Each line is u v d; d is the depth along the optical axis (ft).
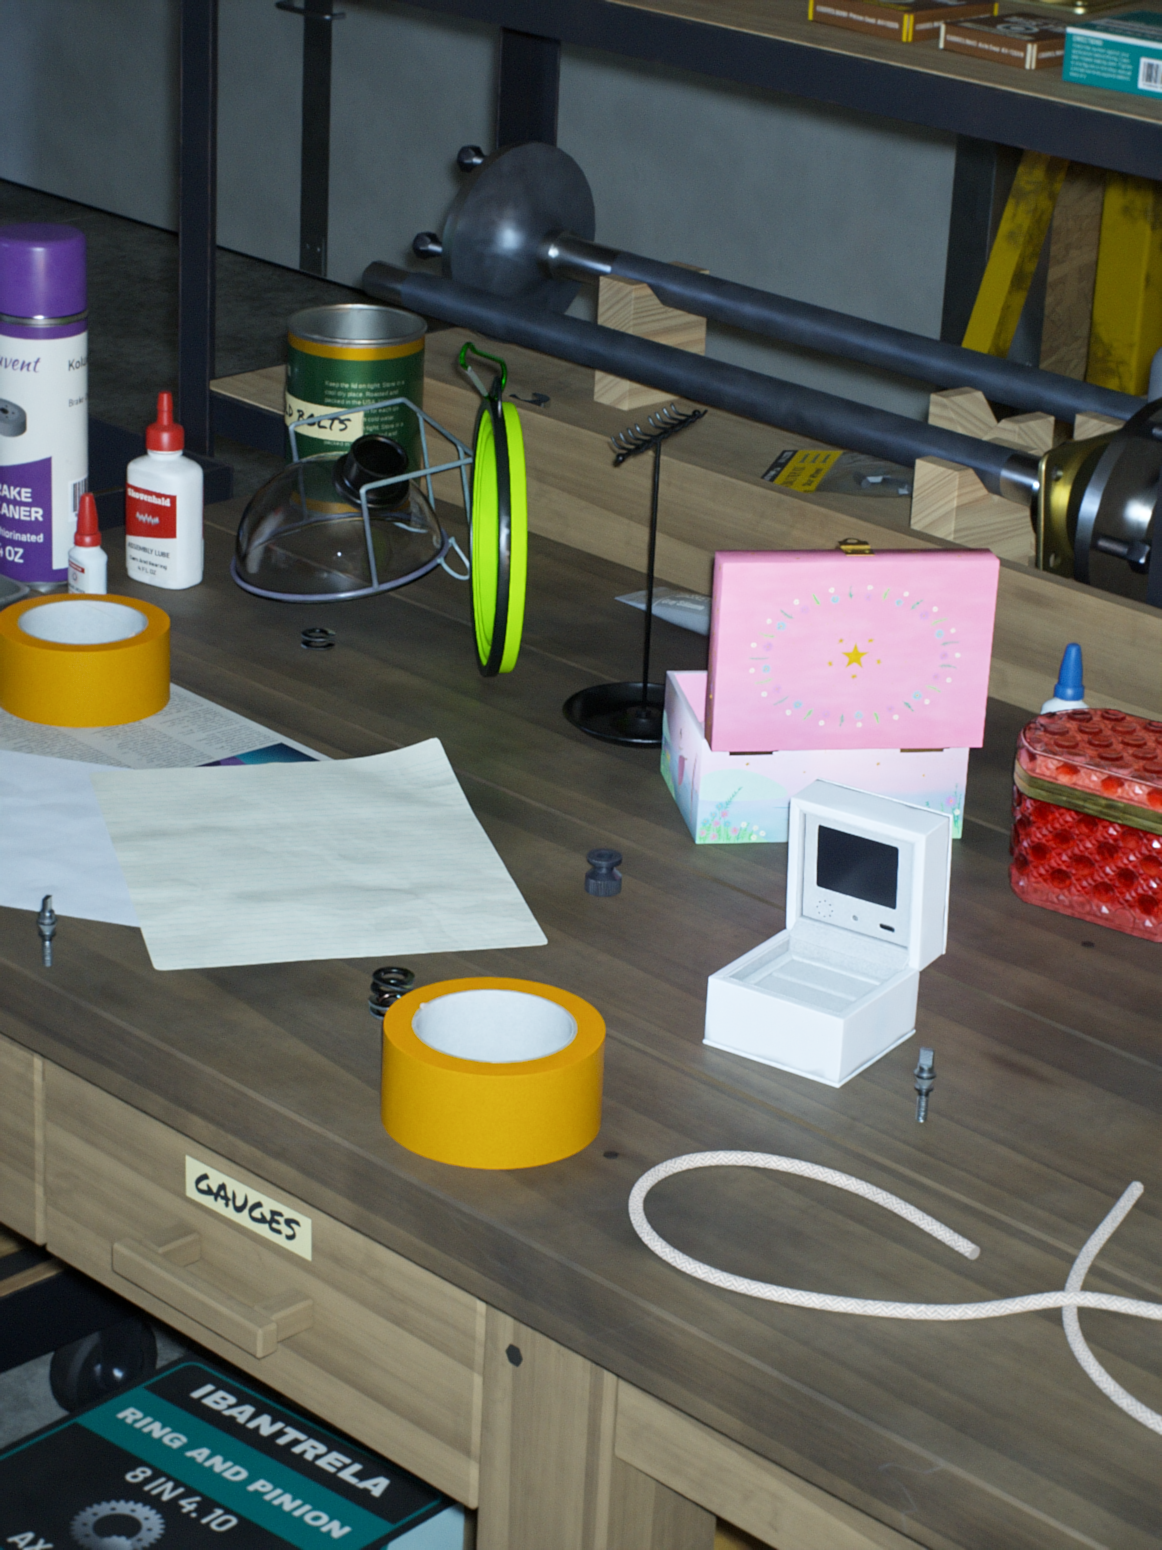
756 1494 5.603
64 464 8.120
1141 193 14.796
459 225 9.857
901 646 6.844
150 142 23.014
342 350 8.591
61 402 8.062
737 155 19.551
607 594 8.348
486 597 7.937
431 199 21.317
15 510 8.145
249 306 21.608
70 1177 6.732
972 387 8.996
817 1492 5.505
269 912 6.625
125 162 23.238
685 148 19.805
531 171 9.993
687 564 8.379
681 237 19.982
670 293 9.635
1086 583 7.861
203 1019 6.223
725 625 6.772
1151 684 7.515
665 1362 5.410
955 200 18.571
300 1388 6.377
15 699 7.458
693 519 8.331
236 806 7.074
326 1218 6.206
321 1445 8.372
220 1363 10.668
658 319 9.704
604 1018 6.297
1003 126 7.649
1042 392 8.845
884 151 18.829
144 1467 8.255
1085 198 18.208
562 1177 5.760
